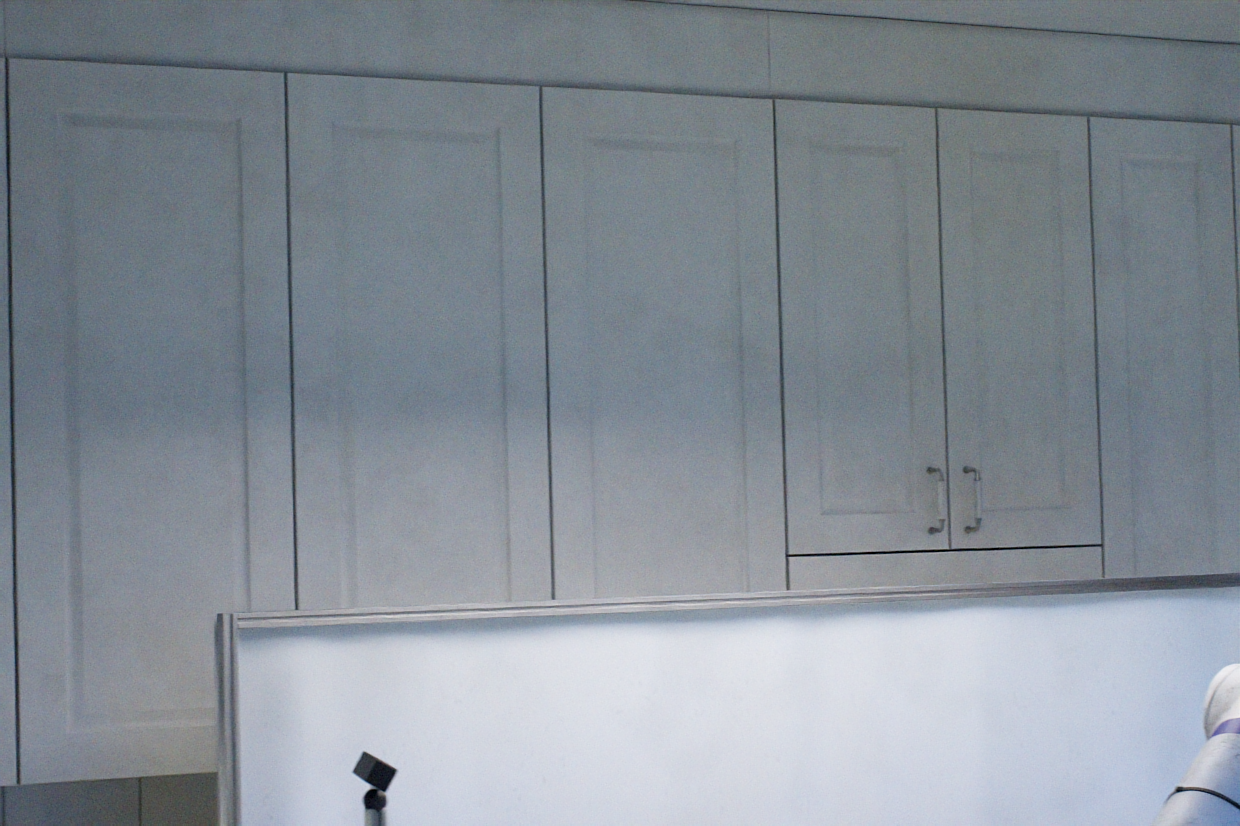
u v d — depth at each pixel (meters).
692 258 4.106
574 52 4.048
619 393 4.039
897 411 4.256
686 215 4.105
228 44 3.805
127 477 3.696
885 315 4.255
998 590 3.814
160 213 3.736
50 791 3.957
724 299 4.127
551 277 3.999
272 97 3.818
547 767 3.524
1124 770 3.927
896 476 4.249
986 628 3.831
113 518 3.684
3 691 3.605
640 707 3.586
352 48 3.889
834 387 4.207
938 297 4.301
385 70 3.910
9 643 3.612
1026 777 3.856
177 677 3.713
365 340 3.862
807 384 4.185
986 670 3.826
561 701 3.535
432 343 3.908
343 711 3.407
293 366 3.812
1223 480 4.538
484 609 3.465
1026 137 4.394
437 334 3.912
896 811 3.756
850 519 4.207
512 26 4.004
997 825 3.823
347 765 3.406
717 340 4.118
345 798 3.403
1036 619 3.880
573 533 3.993
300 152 3.833
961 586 3.782
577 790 3.539
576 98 4.032
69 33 3.704
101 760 3.660
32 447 3.640
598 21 4.069
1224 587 4.028
